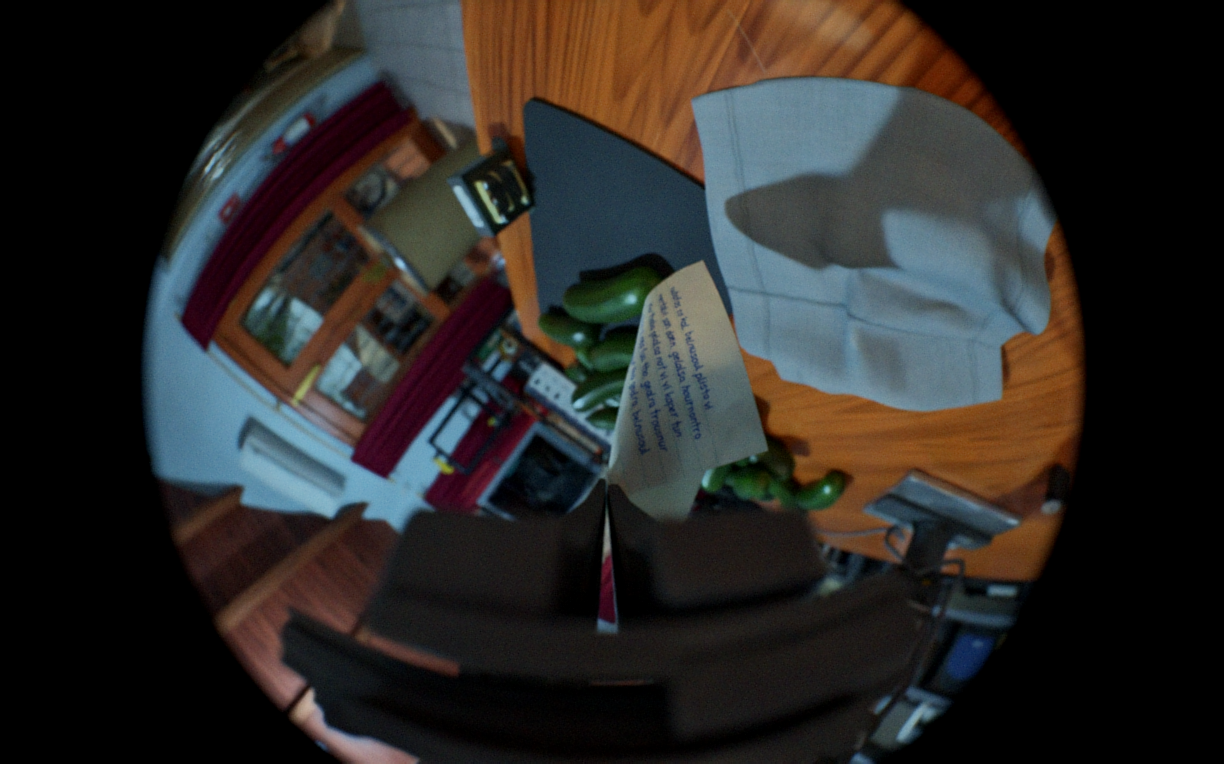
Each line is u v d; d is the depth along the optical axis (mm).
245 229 913
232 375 1043
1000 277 62
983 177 52
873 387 165
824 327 191
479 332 2320
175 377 668
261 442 1231
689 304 150
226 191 703
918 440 213
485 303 2266
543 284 451
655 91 134
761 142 124
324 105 999
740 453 127
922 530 251
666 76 122
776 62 86
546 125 190
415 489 2263
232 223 797
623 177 202
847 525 521
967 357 117
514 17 112
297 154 989
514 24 117
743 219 172
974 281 75
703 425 131
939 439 190
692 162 165
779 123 110
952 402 132
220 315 916
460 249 1528
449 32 816
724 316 142
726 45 90
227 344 1025
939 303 112
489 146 248
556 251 348
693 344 141
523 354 1933
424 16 714
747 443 128
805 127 104
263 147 772
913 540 257
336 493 1671
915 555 239
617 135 174
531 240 359
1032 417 90
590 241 294
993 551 197
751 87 103
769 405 355
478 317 2253
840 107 85
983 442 147
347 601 1367
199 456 865
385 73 1181
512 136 222
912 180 82
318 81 860
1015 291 57
